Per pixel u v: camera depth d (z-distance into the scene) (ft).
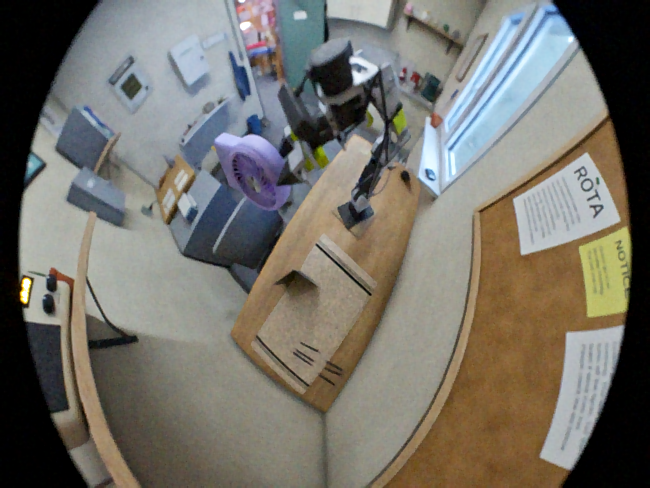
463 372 0.406
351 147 2.792
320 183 2.509
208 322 1.654
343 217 2.290
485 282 0.517
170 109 1.702
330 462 0.725
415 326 1.154
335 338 1.905
